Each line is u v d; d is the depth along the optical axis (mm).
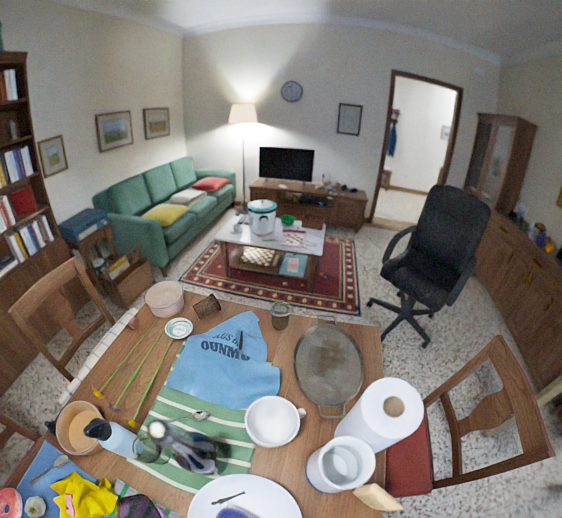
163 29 1999
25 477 174
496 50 1450
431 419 967
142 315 749
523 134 1430
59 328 1314
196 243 2627
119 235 1883
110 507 206
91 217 1538
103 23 1217
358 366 621
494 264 1734
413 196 4642
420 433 608
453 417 542
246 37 2336
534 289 1131
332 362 636
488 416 406
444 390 639
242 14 2025
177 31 2233
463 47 1722
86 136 1598
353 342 695
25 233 1005
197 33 2363
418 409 307
